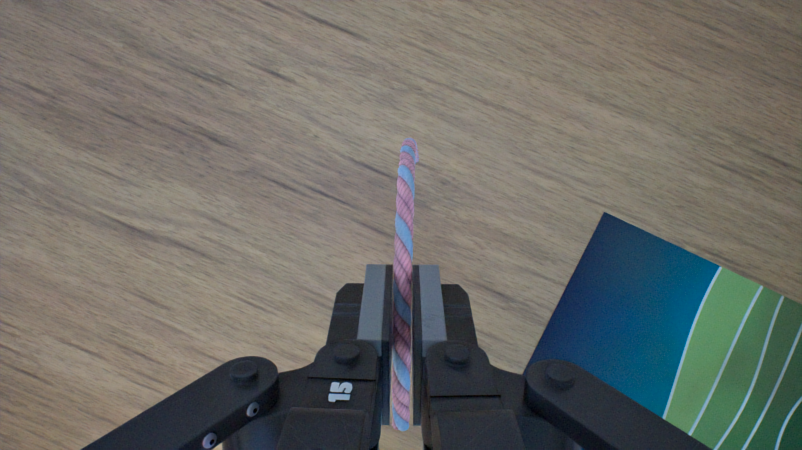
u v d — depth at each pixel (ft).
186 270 1.574
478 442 0.285
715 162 1.499
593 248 1.522
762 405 1.537
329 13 1.507
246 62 1.525
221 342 1.585
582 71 1.494
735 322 1.523
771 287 1.517
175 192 1.559
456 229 1.537
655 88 1.490
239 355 1.586
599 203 1.518
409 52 1.507
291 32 1.515
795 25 1.466
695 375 1.537
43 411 1.620
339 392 0.343
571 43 1.490
